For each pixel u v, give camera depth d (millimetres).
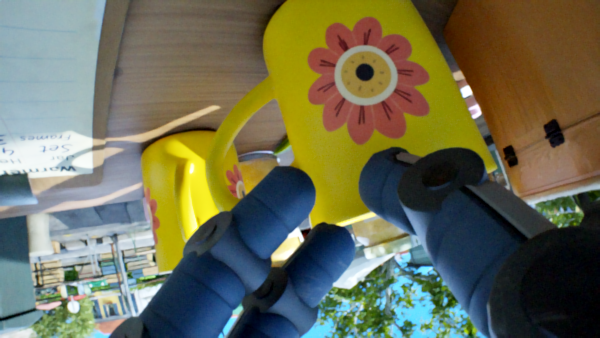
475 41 151
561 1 95
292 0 120
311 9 114
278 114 246
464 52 166
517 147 143
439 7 156
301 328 76
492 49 138
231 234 66
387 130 97
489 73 149
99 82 131
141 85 154
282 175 76
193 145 218
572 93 98
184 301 55
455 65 241
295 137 126
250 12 129
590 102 92
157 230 207
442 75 106
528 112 126
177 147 214
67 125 152
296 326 75
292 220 73
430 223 50
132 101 165
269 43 134
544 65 107
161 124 203
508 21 118
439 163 57
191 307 55
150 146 219
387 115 98
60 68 109
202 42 139
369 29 106
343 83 105
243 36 144
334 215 106
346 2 110
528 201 141
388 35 105
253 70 176
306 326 77
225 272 62
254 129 262
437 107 98
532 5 105
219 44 144
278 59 129
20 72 99
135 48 125
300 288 77
